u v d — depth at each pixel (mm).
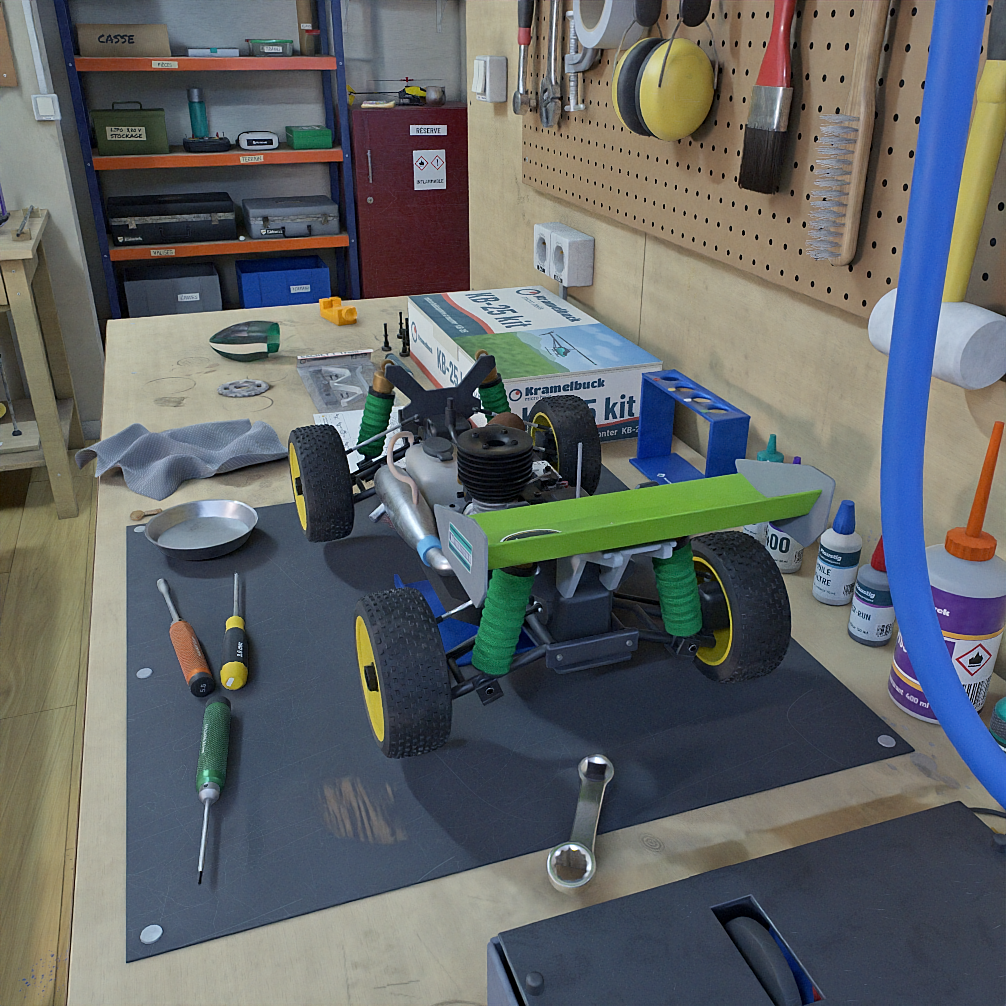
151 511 1047
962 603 687
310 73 4520
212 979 540
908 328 368
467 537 527
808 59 889
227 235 4355
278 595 898
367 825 639
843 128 824
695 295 1181
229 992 533
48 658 2289
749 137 944
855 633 831
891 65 794
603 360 1213
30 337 2691
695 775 683
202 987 536
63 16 3780
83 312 3317
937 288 361
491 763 694
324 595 898
